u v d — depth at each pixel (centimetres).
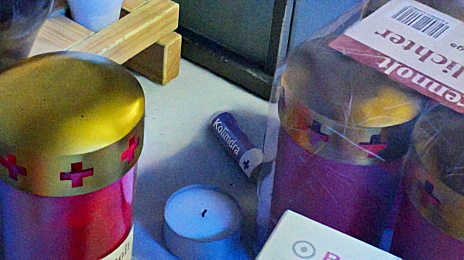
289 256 24.9
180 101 49.3
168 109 48.5
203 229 38.9
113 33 46.1
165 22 48.8
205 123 47.7
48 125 28.6
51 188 28.9
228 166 44.8
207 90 50.4
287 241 25.5
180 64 52.5
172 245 38.8
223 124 45.7
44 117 28.8
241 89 50.9
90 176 29.1
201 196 40.8
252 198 42.9
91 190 29.5
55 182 28.8
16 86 30.1
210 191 41.1
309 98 31.7
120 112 29.7
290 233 25.8
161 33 48.9
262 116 48.8
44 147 28.1
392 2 37.4
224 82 51.3
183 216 39.5
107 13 46.3
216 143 46.3
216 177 44.0
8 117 28.9
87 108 29.3
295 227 26.0
